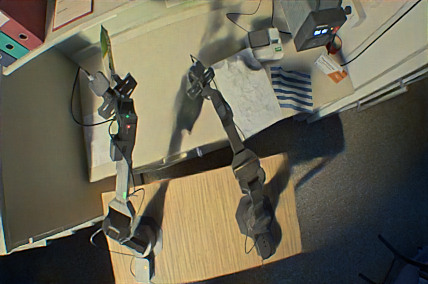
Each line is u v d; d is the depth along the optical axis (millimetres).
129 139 511
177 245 933
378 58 765
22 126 576
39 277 1632
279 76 950
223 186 972
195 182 974
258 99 963
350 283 1654
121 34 949
